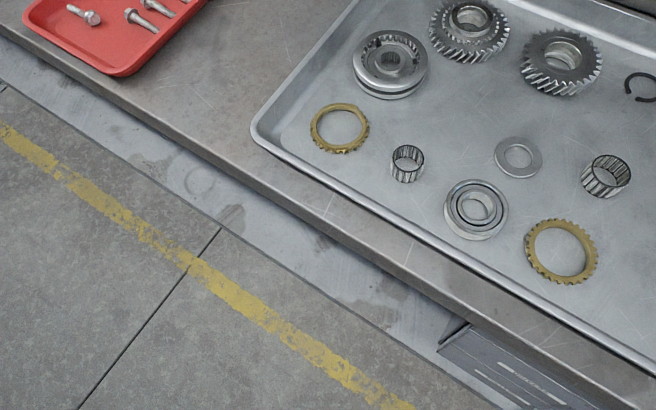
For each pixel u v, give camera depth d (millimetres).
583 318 360
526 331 360
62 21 526
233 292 1194
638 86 449
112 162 1381
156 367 1124
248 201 1104
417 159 417
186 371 1117
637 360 320
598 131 430
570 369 348
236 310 1174
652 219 391
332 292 1001
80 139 1422
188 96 475
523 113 443
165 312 1181
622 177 395
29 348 1159
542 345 355
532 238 381
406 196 412
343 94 463
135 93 480
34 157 1402
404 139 437
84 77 507
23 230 1300
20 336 1173
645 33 456
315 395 1080
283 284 1197
